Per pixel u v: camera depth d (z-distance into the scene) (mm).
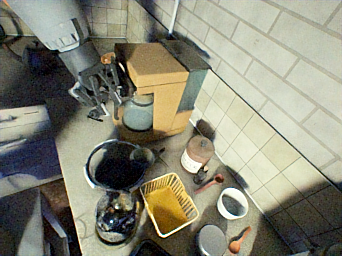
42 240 579
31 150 1056
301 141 554
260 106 640
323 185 523
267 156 652
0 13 1001
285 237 666
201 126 922
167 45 690
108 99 933
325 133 498
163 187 680
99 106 450
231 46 681
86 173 553
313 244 469
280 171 624
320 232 560
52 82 911
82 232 531
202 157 669
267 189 683
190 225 622
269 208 695
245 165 745
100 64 438
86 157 691
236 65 682
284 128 588
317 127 510
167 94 640
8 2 301
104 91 966
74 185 612
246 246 623
